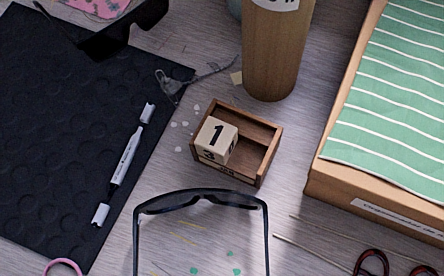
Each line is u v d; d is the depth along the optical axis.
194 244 0.460
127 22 0.518
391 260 0.458
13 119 0.507
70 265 0.445
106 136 0.502
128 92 0.525
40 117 0.509
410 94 0.409
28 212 0.466
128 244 0.459
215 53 0.554
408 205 0.371
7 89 0.523
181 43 0.559
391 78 0.418
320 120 0.521
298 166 0.497
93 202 0.471
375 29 0.440
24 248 0.455
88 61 0.540
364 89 0.411
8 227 0.459
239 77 0.541
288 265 0.454
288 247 0.461
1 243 0.457
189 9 0.581
